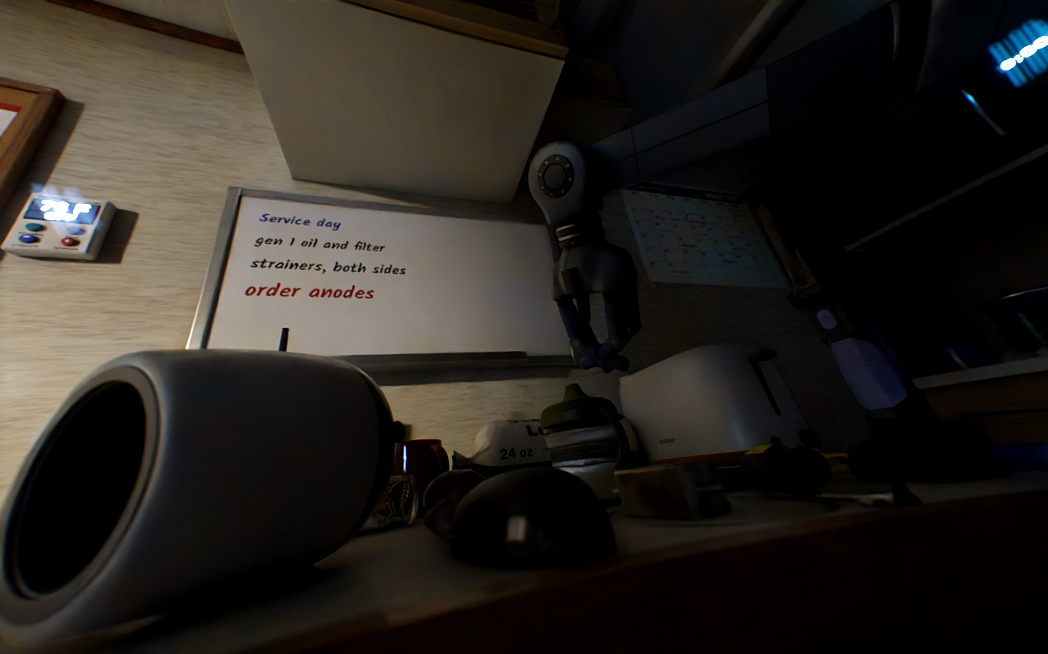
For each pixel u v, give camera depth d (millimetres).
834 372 1071
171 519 138
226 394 163
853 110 1434
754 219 1306
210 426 151
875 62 323
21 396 564
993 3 283
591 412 335
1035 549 144
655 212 1172
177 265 697
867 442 324
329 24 590
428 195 943
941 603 124
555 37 667
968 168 1090
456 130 782
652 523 210
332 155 803
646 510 228
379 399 238
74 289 638
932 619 121
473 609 88
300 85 667
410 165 851
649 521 217
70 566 163
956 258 1389
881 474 298
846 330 347
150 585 141
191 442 145
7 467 530
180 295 676
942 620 121
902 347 1202
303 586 173
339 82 668
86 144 752
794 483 249
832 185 1377
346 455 197
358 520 213
